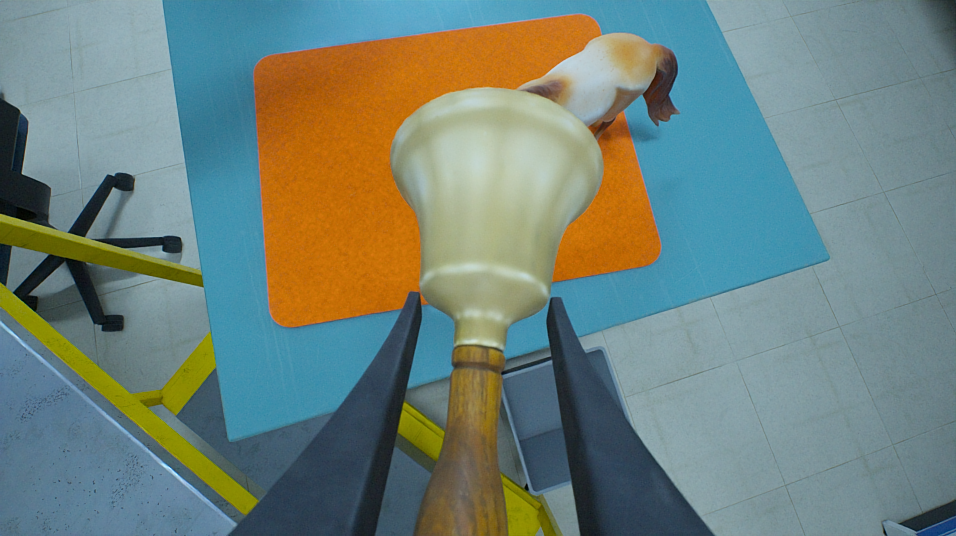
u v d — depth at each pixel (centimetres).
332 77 38.7
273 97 38.1
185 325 121.3
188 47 39.4
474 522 8.9
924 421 121.1
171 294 123.1
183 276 78.1
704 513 114.2
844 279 129.9
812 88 144.7
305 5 40.7
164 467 29.7
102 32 141.9
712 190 37.6
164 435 32.8
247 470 84.2
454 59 39.5
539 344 34.2
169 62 140.0
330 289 34.4
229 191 36.3
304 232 35.4
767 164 38.3
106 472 29.5
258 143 37.1
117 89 137.3
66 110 135.1
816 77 145.8
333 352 33.6
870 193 136.6
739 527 113.6
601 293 35.3
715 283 35.7
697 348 123.9
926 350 125.7
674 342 124.1
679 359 123.1
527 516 93.0
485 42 40.0
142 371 118.2
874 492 116.4
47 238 51.9
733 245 36.5
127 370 118.1
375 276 34.7
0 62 138.4
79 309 121.4
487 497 9.3
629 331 124.5
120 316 118.8
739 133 39.0
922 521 111.4
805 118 142.0
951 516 109.8
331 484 6.8
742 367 123.1
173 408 95.8
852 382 123.0
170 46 39.3
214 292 34.4
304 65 38.9
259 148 37.0
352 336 33.9
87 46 140.5
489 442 10.1
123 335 120.2
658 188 37.5
